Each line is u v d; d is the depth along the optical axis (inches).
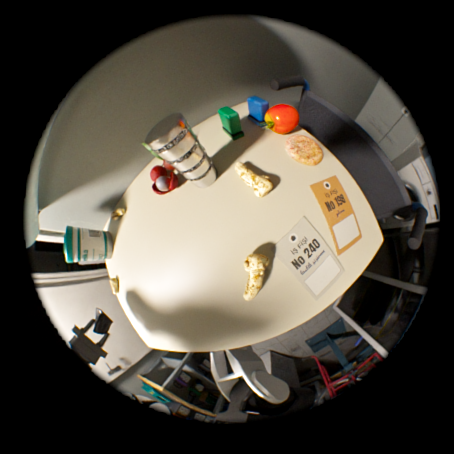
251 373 4.02
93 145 3.40
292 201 5.87
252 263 4.87
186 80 4.01
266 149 6.69
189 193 7.33
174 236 7.07
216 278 6.07
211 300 5.89
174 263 6.78
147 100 3.95
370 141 3.60
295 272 5.17
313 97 5.58
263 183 5.32
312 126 9.11
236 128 6.30
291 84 4.54
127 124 4.55
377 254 22.63
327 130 7.57
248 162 6.79
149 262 7.29
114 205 9.82
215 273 6.13
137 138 6.28
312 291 4.70
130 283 7.62
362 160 5.73
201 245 6.57
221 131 7.81
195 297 6.12
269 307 5.14
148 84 2.77
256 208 6.24
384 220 6.17
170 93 4.49
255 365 5.15
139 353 11.99
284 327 4.61
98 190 6.64
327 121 6.66
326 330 22.46
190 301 6.14
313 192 5.60
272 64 3.78
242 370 4.35
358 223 4.58
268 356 23.17
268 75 5.23
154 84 3.05
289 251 5.44
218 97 6.81
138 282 7.35
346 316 15.98
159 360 15.36
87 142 2.74
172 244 7.02
